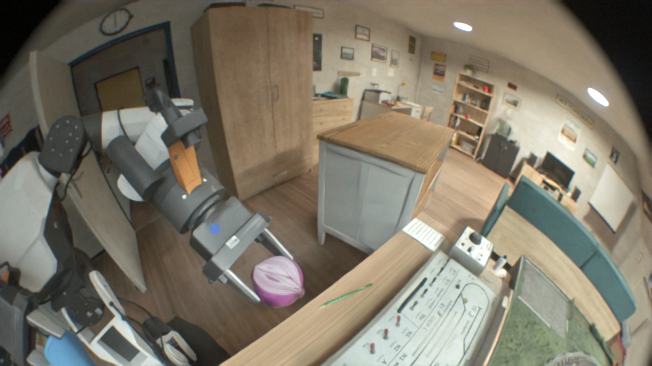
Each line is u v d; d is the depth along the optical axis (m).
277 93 1.598
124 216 1.708
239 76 1.316
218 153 1.955
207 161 2.149
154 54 2.272
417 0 1.021
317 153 2.623
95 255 1.669
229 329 1.296
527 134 2.303
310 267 1.632
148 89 2.585
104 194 1.259
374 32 2.138
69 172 0.230
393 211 1.141
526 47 0.797
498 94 2.331
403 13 1.586
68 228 0.317
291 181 2.463
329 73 2.334
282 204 2.158
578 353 0.280
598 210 1.370
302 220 1.989
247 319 1.349
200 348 1.039
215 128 1.693
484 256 0.561
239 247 0.267
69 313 0.329
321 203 1.462
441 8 1.014
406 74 3.186
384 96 2.800
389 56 2.646
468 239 0.611
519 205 1.142
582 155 1.403
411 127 1.353
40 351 0.577
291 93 1.715
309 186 2.383
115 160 0.177
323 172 1.278
